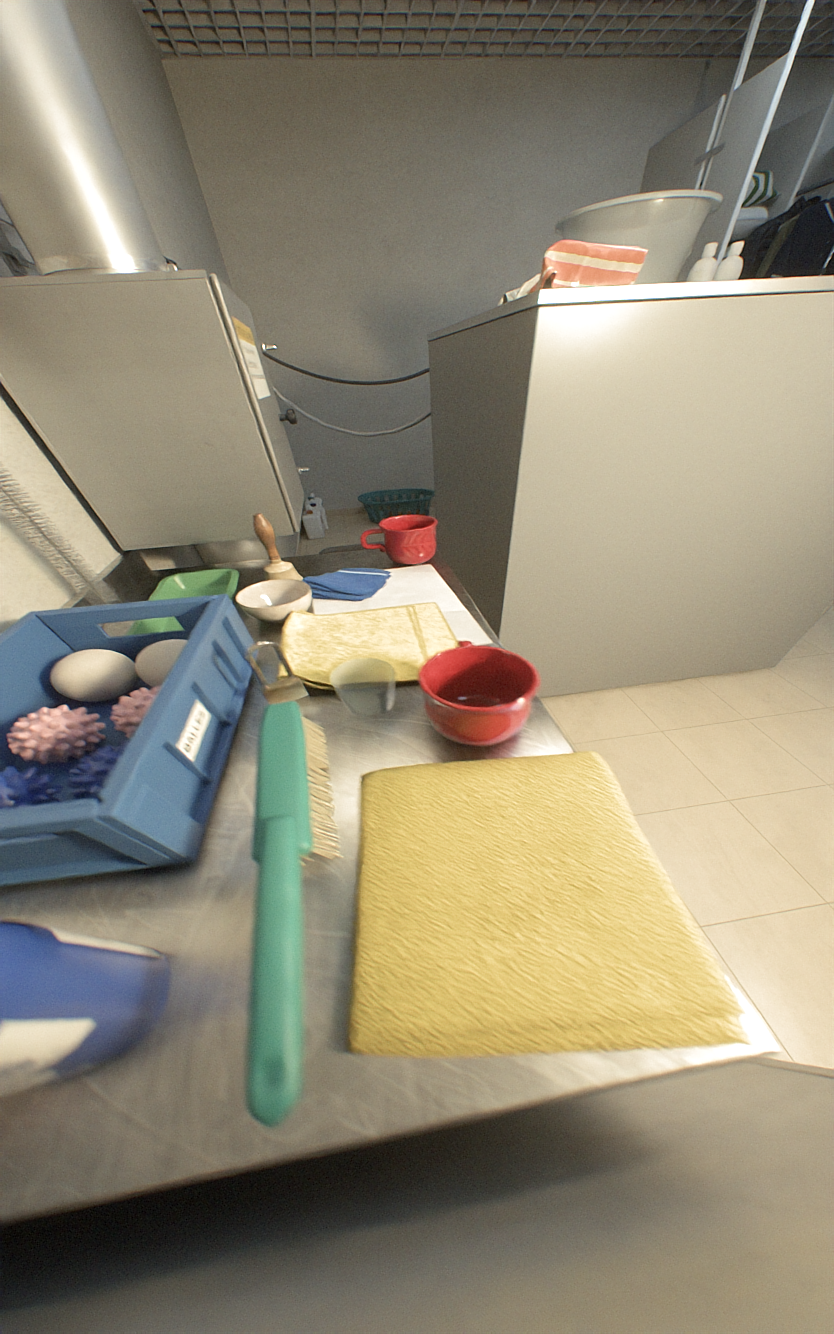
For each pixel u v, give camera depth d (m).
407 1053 0.207
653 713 1.454
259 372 0.650
